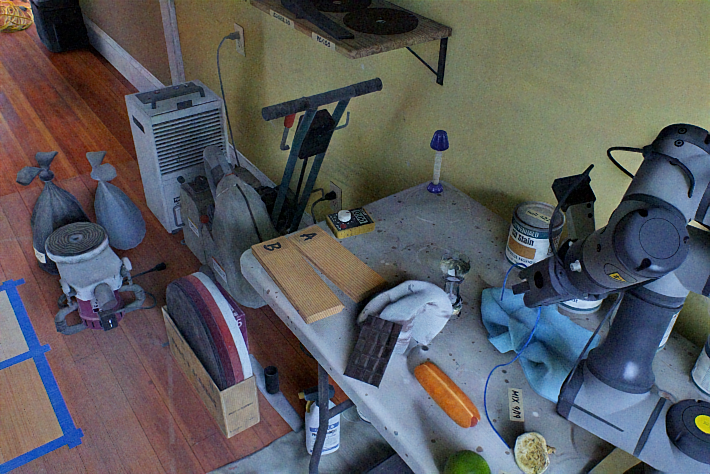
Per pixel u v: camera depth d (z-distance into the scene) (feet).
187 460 5.963
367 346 3.742
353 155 6.849
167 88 8.318
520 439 3.250
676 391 3.680
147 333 7.275
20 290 7.800
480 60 4.851
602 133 4.173
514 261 4.519
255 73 8.161
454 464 2.995
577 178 2.295
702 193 1.895
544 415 3.516
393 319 3.824
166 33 10.113
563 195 2.259
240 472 5.868
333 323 4.053
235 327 5.784
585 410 2.832
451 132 5.407
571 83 4.241
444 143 5.049
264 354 7.066
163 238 8.735
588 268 2.073
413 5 5.265
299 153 5.747
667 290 2.556
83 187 9.719
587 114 4.219
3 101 12.071
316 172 6.242
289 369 6.900
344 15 5.146
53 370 6.794
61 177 9.934
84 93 12.460
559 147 4.505
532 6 4.292
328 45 4.705
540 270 2.350
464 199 5.274
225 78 9.016
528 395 3.627
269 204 7.205
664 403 2.764
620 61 3.893
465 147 5.324
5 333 7.210
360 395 3.603
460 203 5.223
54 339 7.158
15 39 14.745
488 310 4.013
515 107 4.720
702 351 3.641
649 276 1.852
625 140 4.049
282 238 4.664
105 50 13.713
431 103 5.495
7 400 6.459
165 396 6.559
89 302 6.946
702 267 2.451
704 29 3.422
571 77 4.225
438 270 4.514
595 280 2.082
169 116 7.771
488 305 4.013
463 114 5.209
